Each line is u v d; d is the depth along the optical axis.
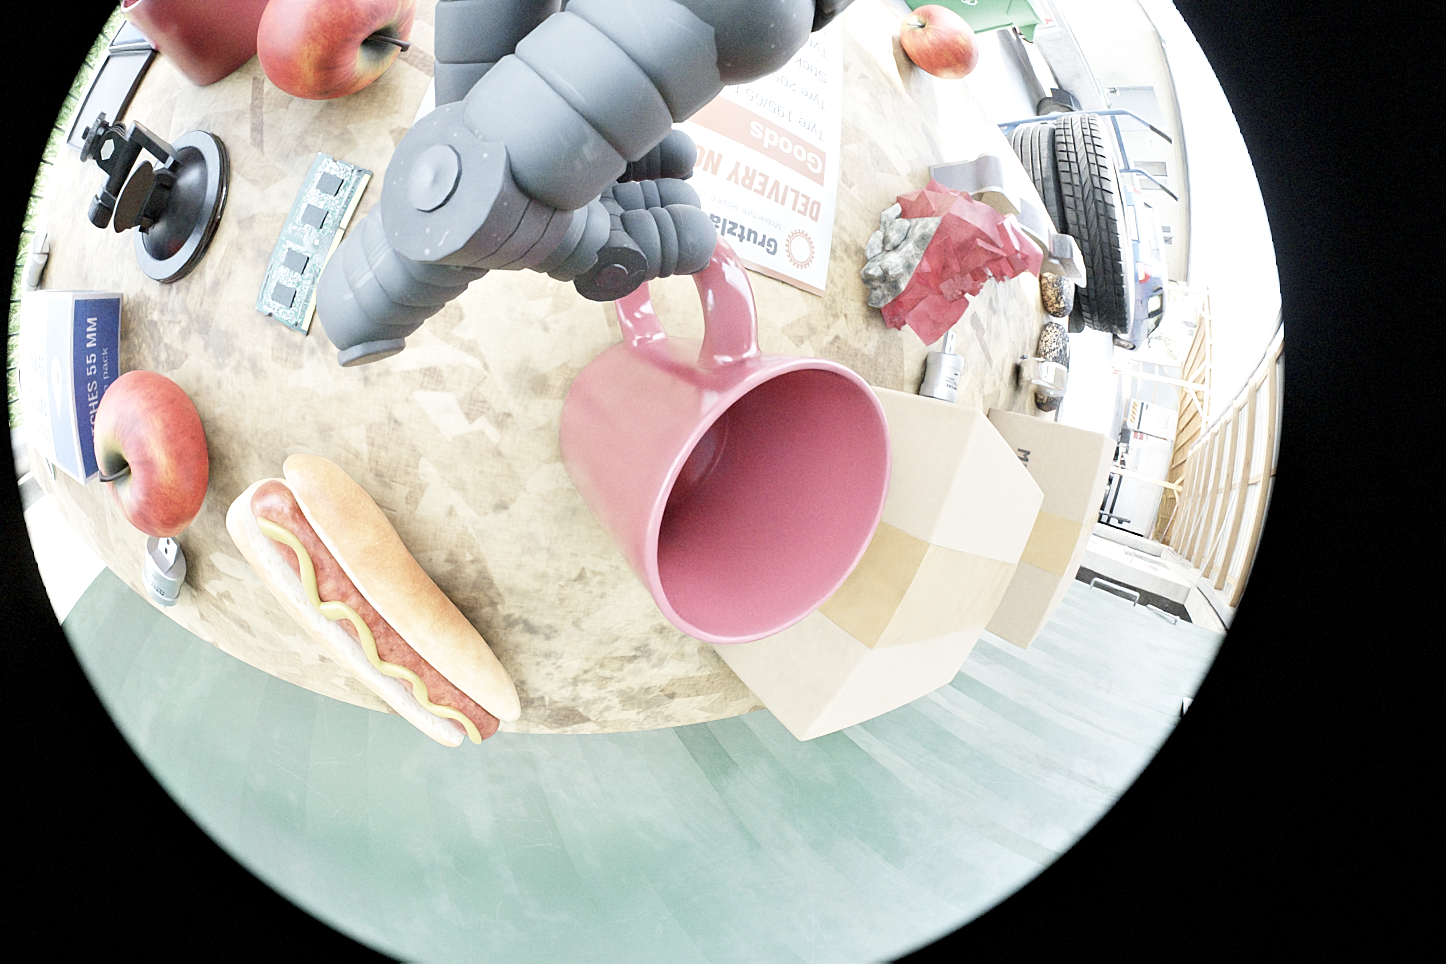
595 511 0.133
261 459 0.130
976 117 0.290
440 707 0.123
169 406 0.084
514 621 0.181
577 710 0.200
